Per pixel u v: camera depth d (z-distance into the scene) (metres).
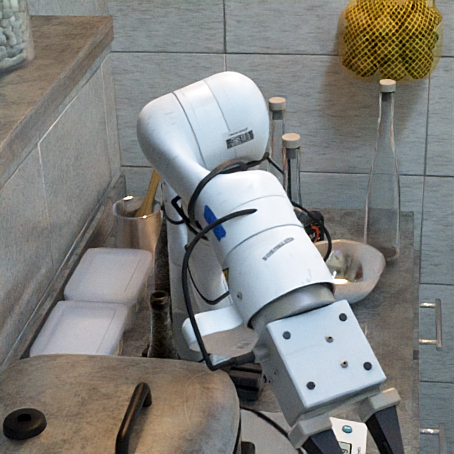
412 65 1.974
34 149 1.777
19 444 1.137
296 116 2.219
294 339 0.781
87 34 1.204
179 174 0.842
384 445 0.773
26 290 1.765
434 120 2.177
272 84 2.196
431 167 2.223
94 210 2.148
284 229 0.811
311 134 2.232
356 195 2.278
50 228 1.875
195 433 1.150
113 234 2.159
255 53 2.174
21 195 1.724
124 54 2.216
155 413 1.177
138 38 2.195
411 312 1.860
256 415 1.573
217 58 2.189
